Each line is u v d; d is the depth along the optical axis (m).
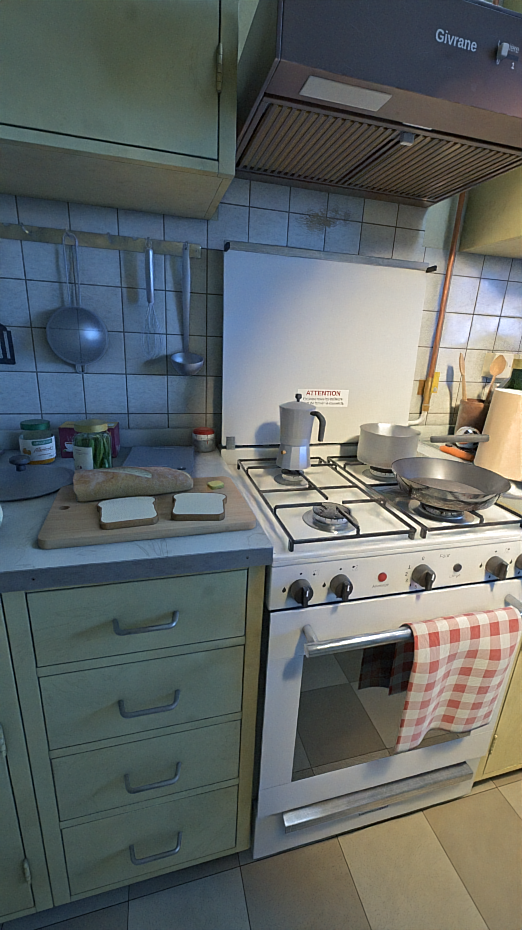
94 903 0.869
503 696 0.979
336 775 0.869
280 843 0.907
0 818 0.696
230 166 0.713
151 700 0.703
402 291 1.143
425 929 0.856
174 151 0.685
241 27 0.915
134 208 0.947
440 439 1.027
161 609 0.653
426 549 0.742
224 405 1.091
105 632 0.639
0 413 1.022
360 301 1.118
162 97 0.658
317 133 0.764
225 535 0.656
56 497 0.729
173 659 0.689
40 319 0.982
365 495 0.964
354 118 0.706
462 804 1.091
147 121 0.662
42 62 0.607
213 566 0.612
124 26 0.619
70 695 0.657
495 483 0.873
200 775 0.791
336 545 0.724
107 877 0.809
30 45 0.598
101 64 0.626
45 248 0.941
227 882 0.912
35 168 0.735
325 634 0.736
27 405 1.032
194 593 0.660
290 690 0.756
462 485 0.928
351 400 1.188
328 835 0.945
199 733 0.756
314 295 1.080
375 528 0.797
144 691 0.694
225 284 1.013
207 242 1.026
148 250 0.964
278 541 0.727
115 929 0.833
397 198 1.082
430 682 0.723
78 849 0.765
